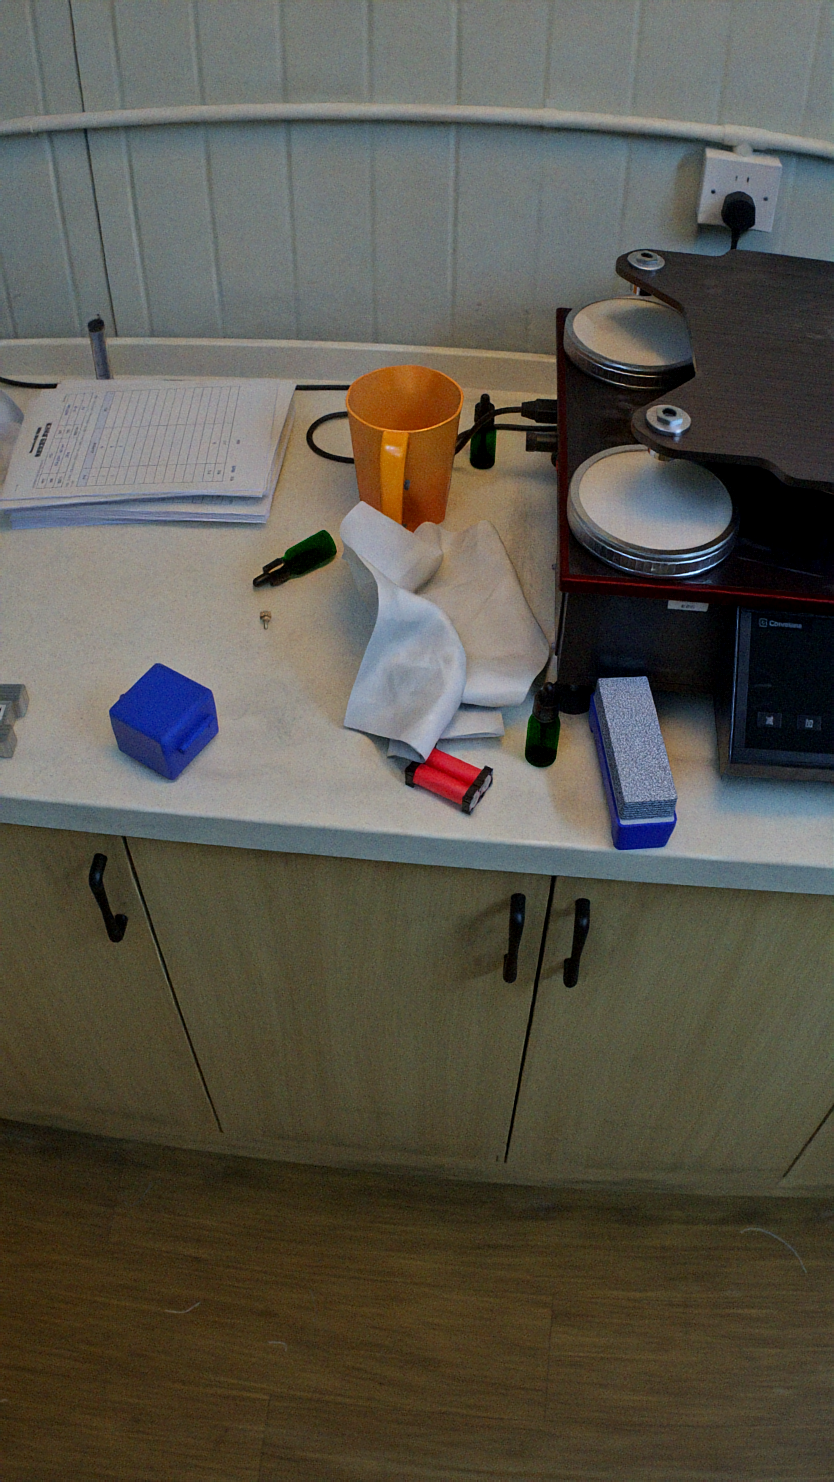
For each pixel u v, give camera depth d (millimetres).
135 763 1114
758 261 1165
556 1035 1382
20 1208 1723
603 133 1225
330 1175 1777
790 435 970
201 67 1201
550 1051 1414
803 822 1076
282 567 1248
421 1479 1484
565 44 1148
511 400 1474
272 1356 1596
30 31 1166
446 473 1267
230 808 1083
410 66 1186
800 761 1026
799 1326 1613
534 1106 1539
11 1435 1495
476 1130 1616
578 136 1231
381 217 1335
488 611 1204
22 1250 1680
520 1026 1373
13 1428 1502
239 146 1275
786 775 1042
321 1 1133
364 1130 1654
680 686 1118
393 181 1297
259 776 1106
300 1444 1514
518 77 1184
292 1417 1539
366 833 1073
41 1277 1655
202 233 1367
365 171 1291
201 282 1420
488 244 1349
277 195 1322
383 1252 1701
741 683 1027
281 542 1304
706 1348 1599
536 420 1280
